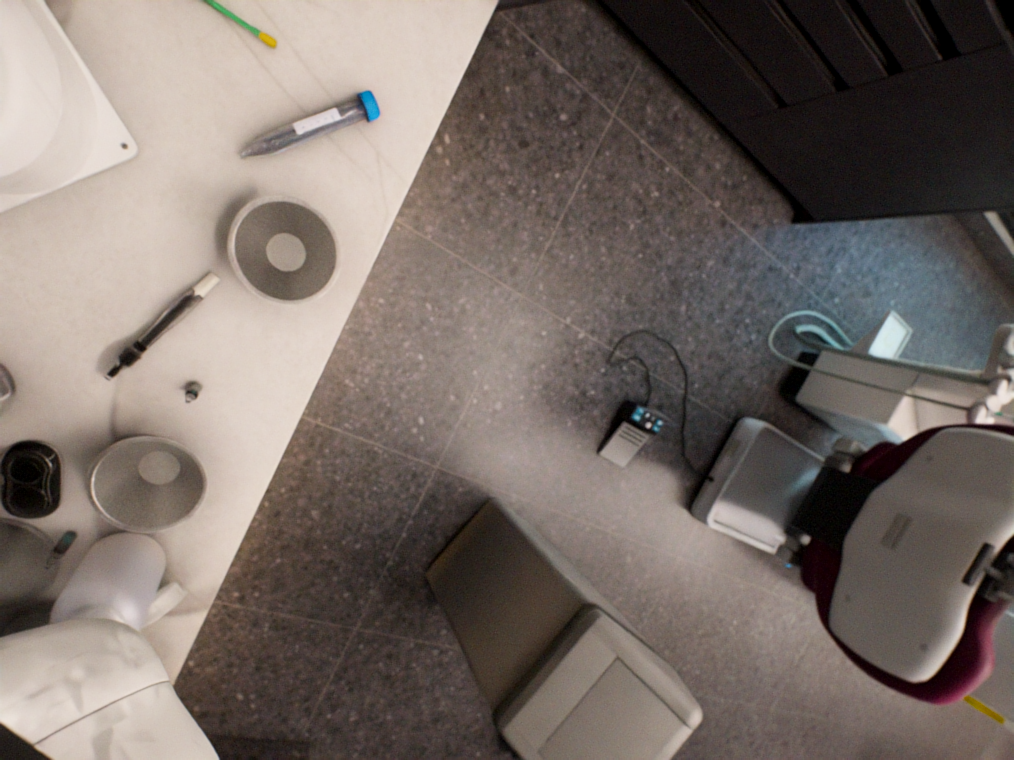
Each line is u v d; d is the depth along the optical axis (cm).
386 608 168.4
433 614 176.0
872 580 122.9
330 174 44.0
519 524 154.0
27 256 38.0
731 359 196.4
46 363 40.1
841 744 315.2
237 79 39.9
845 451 158.9
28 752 10.0
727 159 171.8
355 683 171.6
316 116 41.1
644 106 155.6
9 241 37.4
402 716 182.7
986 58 100.1
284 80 41.0
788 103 135.3
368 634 168.5
